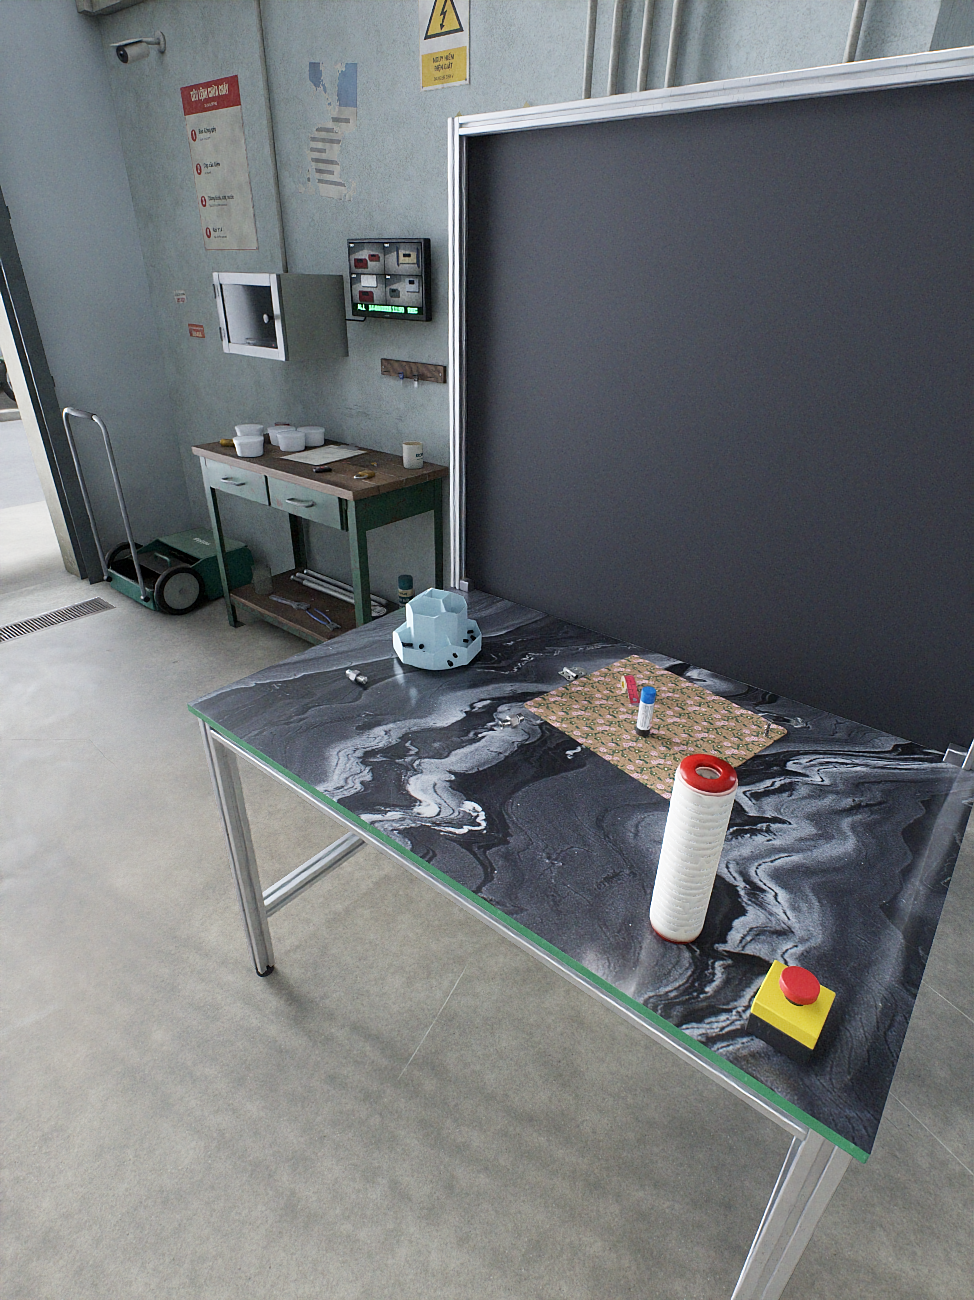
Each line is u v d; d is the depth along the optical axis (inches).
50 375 130.68
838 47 61.93
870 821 43.05
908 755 49.17
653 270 50.00
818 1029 28.73
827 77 39.30
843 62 61.27
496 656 60.51
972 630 45.56
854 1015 31.62
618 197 49.69
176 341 143.83
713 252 47.10
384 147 95.31
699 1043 30.37
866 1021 31.37
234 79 107.74
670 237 48.47
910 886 38.47
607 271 52.13
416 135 91.55
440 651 56.68
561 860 39.58
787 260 44.55
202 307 134.09
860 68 38.08
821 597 50.92
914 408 43.15
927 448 43.48
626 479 57.42
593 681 56.95
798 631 52.93
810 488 48.67
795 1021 29.02
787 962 33.99
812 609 51.66
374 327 108.36
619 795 44.66
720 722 52.10
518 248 56.00
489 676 57.48
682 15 68.36
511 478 64.89
